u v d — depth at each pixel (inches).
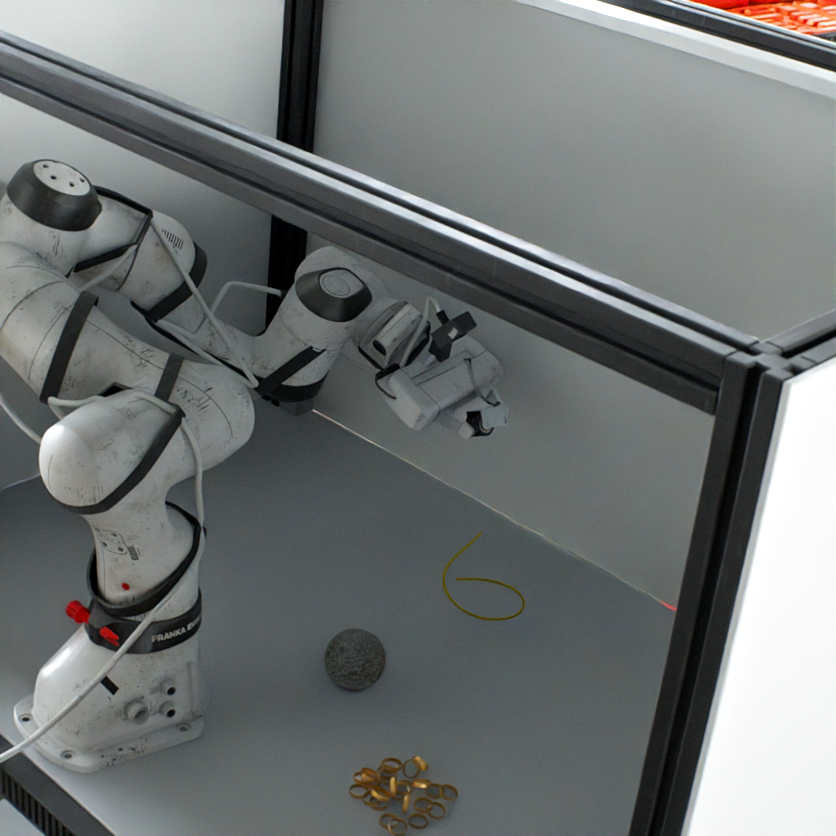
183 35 83.10
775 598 38.97
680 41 62.02
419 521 87.04
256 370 80.91
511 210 82.00
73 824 63.40
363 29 85.84
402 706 72.33
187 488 87.84
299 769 67.73
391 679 74.08
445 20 81.56
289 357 80.13
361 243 43.56
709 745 39.61
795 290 71.35
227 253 91.62
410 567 82.83
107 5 78.80
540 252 40.83
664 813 41.84
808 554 39.46
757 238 72.02
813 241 69.99
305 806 65.66
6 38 55.00
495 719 72.09
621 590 82.69
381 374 79.77
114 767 66.62
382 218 42.72
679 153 73.74
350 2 85.97
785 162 69.88
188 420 64.08
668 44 62.45
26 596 77.13
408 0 82.97
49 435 61.94
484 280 41.21
